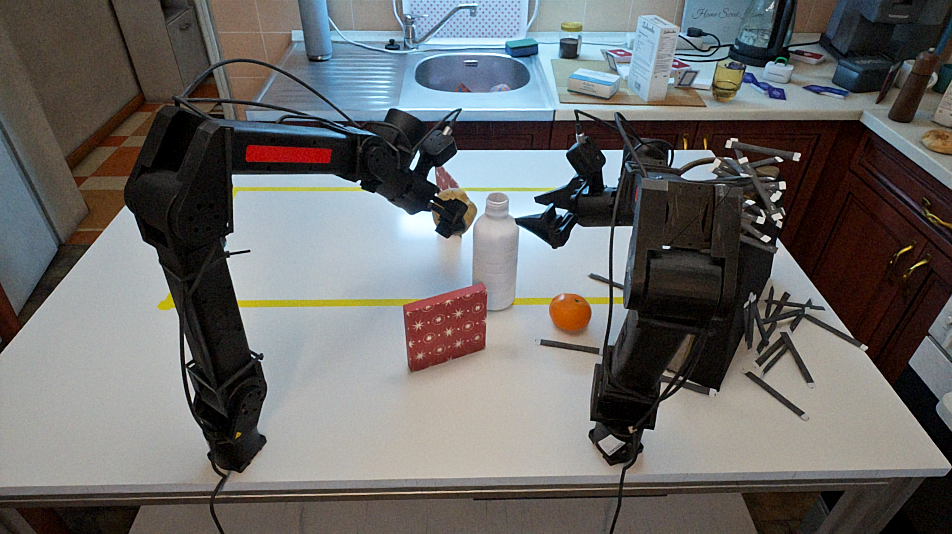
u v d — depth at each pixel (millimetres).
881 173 1532
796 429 820
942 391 988
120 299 1017
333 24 1917
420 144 816
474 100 1575
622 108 1536
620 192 699
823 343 955
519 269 1100
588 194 831
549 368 904
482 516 1283
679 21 1974
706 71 1770
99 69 3217
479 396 858
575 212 864
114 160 3047
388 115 821
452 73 1912
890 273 1490
